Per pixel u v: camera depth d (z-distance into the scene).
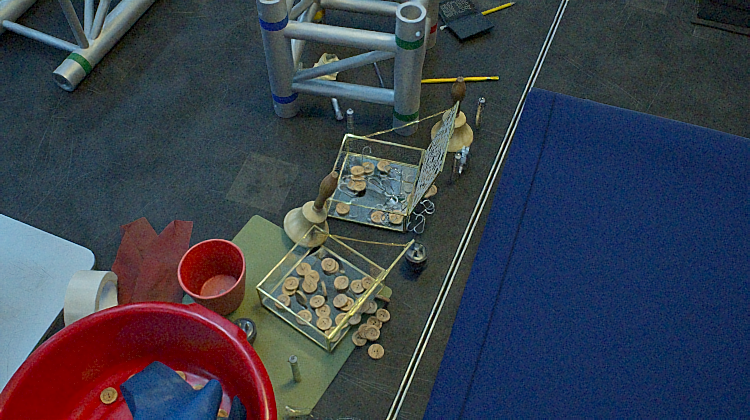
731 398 1.127
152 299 1.247
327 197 1.234
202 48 1.595
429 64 1.568
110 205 1.371
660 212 1.312
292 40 1.482
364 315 1.246
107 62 1.572
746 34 1.610
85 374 1.144
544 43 1.603
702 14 1.639
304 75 1.399
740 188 1.318
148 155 1.435
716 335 1.184
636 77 1.547
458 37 1.612
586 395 1.130
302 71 1.403
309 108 1.501
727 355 1.165
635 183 1.347
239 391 1.157
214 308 1.202
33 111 1.497
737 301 1.217
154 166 1.421
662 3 1.671
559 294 1.224
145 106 1.504
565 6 1.668
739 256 1.263
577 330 1.189
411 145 1.448
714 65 1.565
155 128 1.473
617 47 1.595
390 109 1.499
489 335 1.181
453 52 1.587
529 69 1.560
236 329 1.082
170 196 1.382
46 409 1.102
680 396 1.129
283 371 1.192
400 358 1.206
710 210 1.314
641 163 1.362
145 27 1.631
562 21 1.640
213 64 1.569
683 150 1.352
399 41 1.266
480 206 1.419
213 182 1.400
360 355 1.209
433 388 1.138
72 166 1.421
